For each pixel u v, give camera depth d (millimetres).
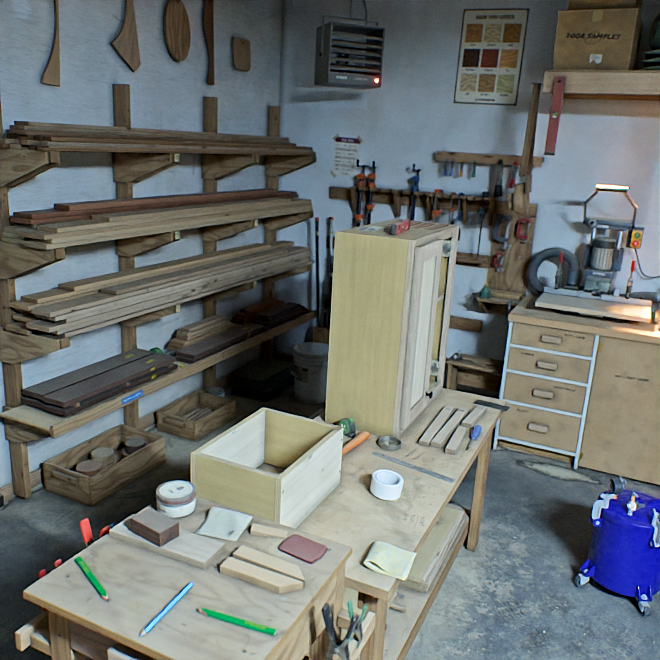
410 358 2435
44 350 2934
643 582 2706
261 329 4494
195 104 4084
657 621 2671
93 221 3061
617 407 3751
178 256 4175
